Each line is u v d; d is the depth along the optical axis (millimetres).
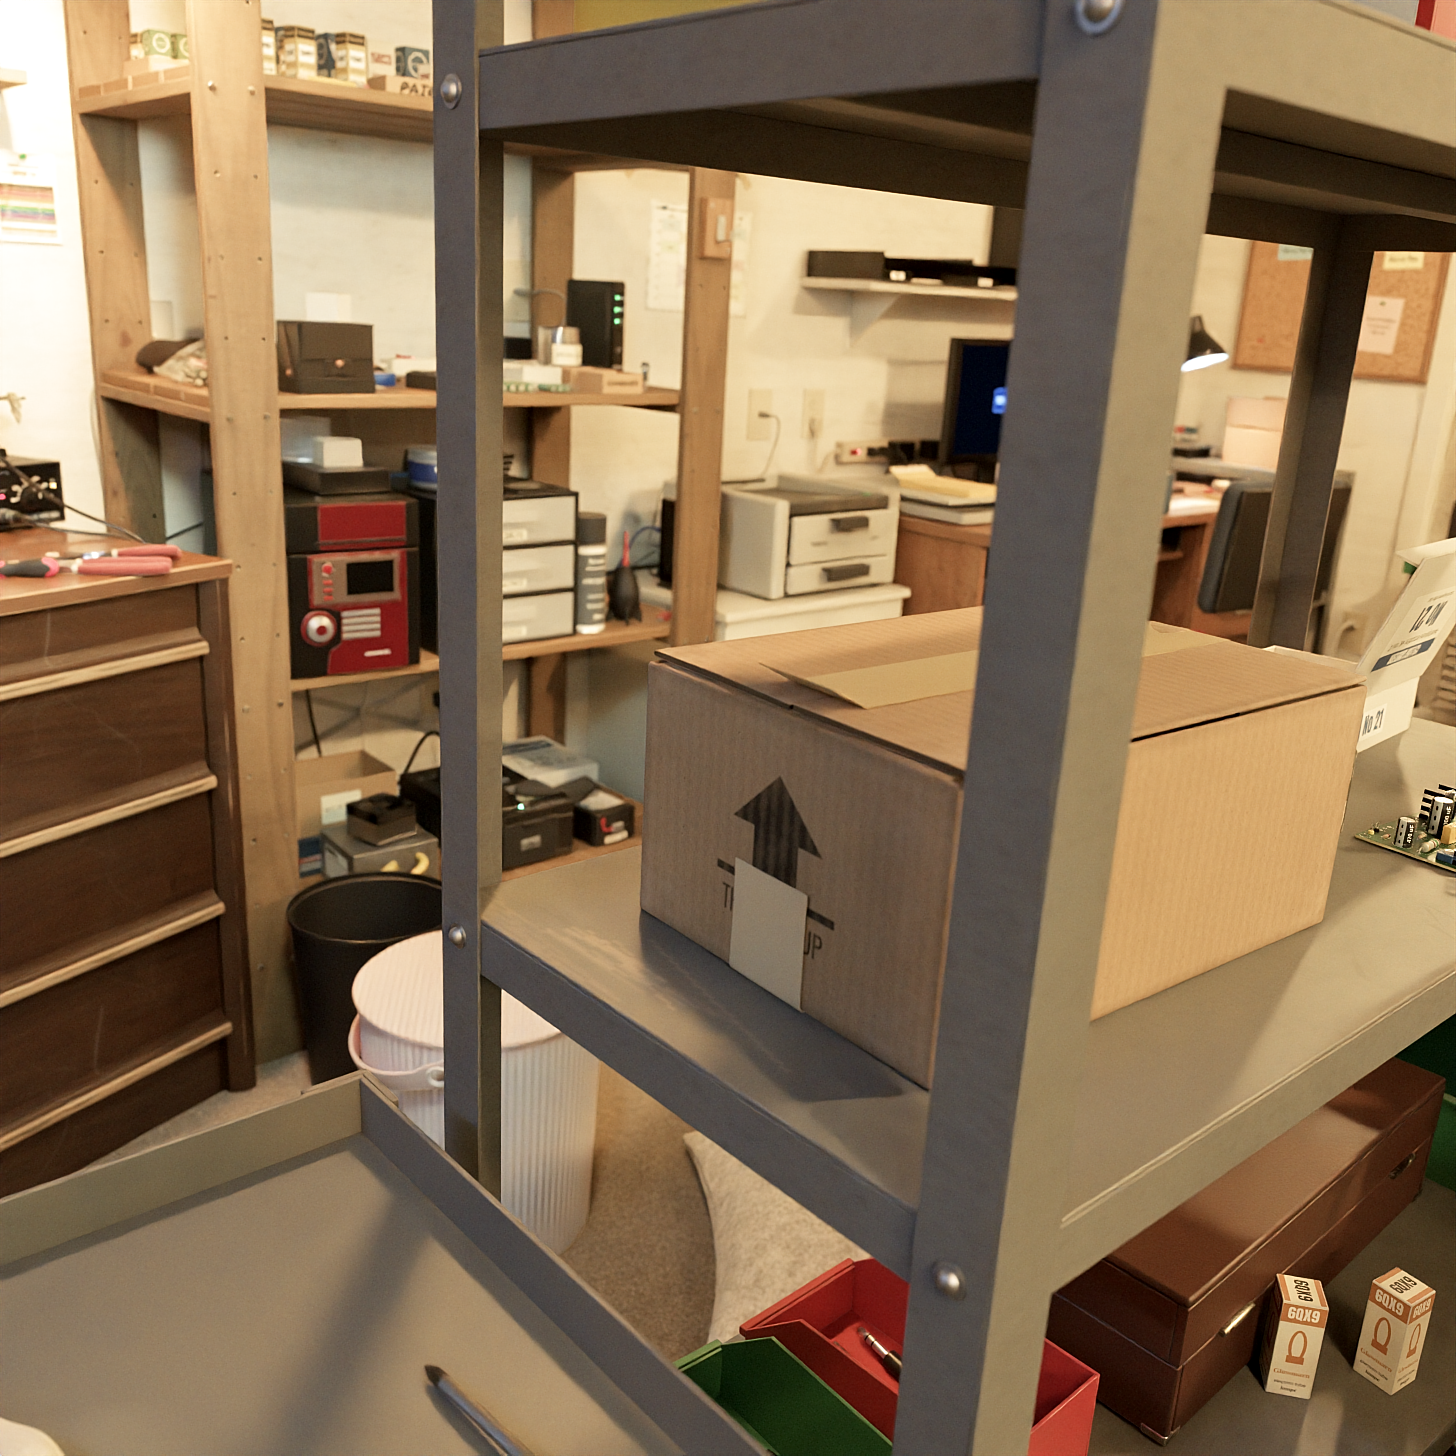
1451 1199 1128
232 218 1792
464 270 582
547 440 2742
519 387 2187
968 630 717
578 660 2983
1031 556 387
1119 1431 874
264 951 2095
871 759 535
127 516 2251
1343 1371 935
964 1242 449
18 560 1778
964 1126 441
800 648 661
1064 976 421
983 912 421
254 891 2058
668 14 531
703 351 2353
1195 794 599
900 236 3292
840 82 414
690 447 2388
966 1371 458
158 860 1870
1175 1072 562
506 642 2290
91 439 2222
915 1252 468
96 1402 510
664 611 2620
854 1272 954
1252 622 1161
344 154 2372
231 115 1759
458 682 640
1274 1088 560
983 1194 439
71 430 2199
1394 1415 900
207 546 2283
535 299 2644
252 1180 639
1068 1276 480
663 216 2833
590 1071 1724
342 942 1922
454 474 614
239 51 1745
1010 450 386
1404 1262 1048
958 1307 456
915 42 391
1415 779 948
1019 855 407
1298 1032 599
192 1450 492
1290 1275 946
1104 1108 533
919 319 3408
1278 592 1173
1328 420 1118
